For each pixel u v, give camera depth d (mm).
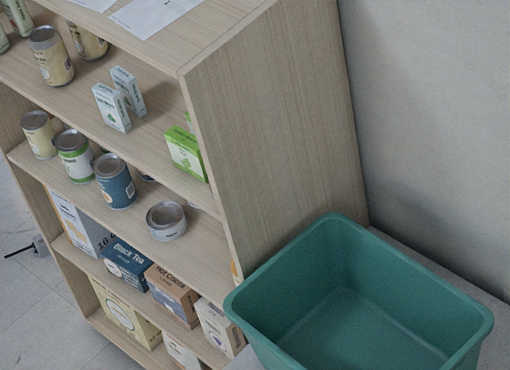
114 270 2704
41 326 3204
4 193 3628
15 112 2565
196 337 2553
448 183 1938
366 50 1855
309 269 2018
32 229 3488
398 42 1774
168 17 1709
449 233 2046
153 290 2580
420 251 2172
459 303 1828
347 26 1850
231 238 1885
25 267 3379
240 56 1683
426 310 1923
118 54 2229
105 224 2382
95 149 2555
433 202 2016
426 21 1687
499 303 2020
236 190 1831
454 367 1734
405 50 1774
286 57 1771
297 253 1974
